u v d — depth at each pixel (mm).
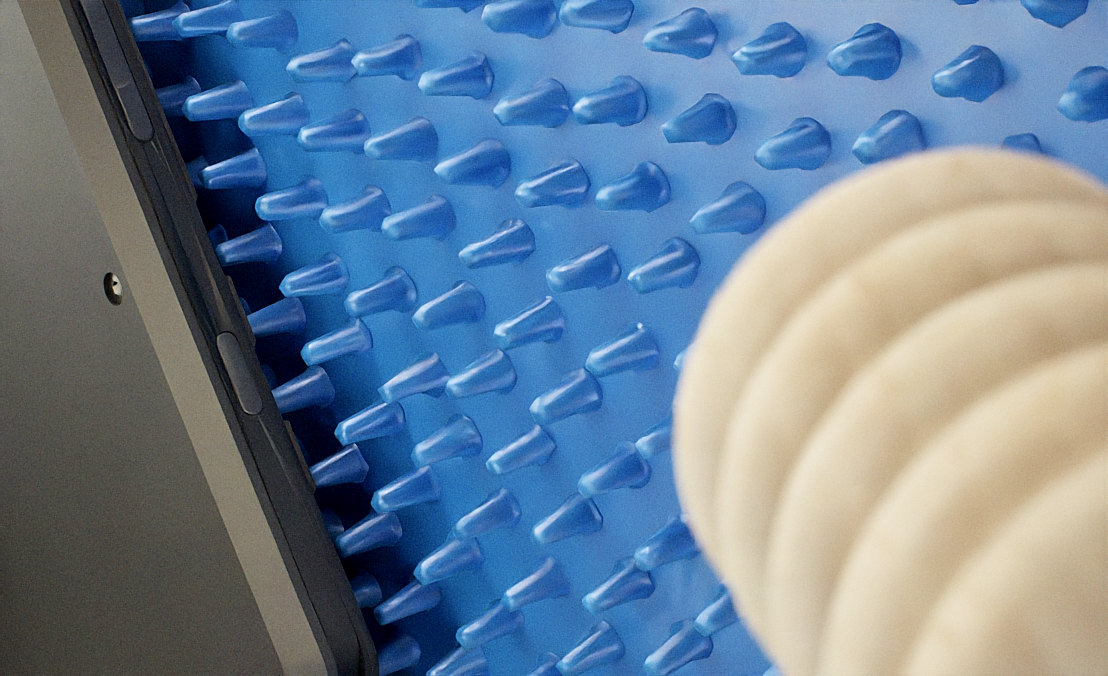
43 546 322
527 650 291
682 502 267
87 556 314
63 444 310
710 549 87
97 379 300
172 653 303
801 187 247
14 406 318
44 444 314
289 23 289
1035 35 228
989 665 63
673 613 274
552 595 281
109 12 292
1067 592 62
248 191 302
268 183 299
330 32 284
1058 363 69
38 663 333
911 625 69
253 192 301
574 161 263
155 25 301
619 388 268
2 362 317
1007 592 63
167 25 302
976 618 63
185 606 298
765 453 79
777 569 75
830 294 78
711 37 248
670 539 264
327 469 297
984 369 73
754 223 250
